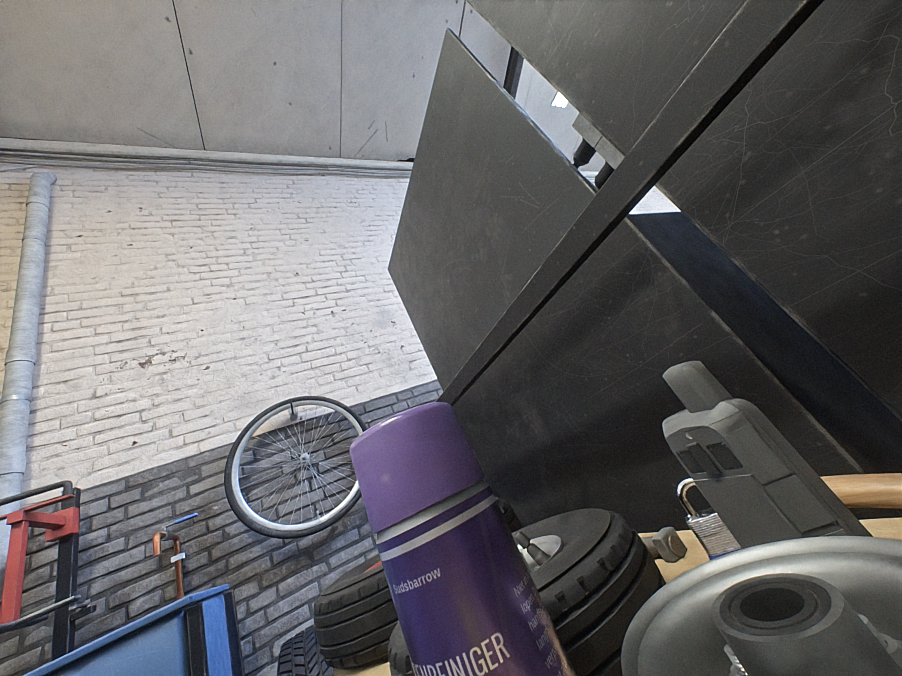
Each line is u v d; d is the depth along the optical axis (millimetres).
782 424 372
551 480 727
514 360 754
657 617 158
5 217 1974
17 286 1712
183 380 1797
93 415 1598
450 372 1042
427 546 142
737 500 196
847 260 309
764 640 108
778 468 180
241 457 1689
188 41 2373
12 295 1766
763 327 422
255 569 1482
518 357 739
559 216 572
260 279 2283
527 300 515
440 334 1049
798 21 239
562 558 251
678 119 302
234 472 1568
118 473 1512
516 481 845
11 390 1476
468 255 829
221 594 1289
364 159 3393
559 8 498
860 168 293
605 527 278
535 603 145
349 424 1947
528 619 137
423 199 969
